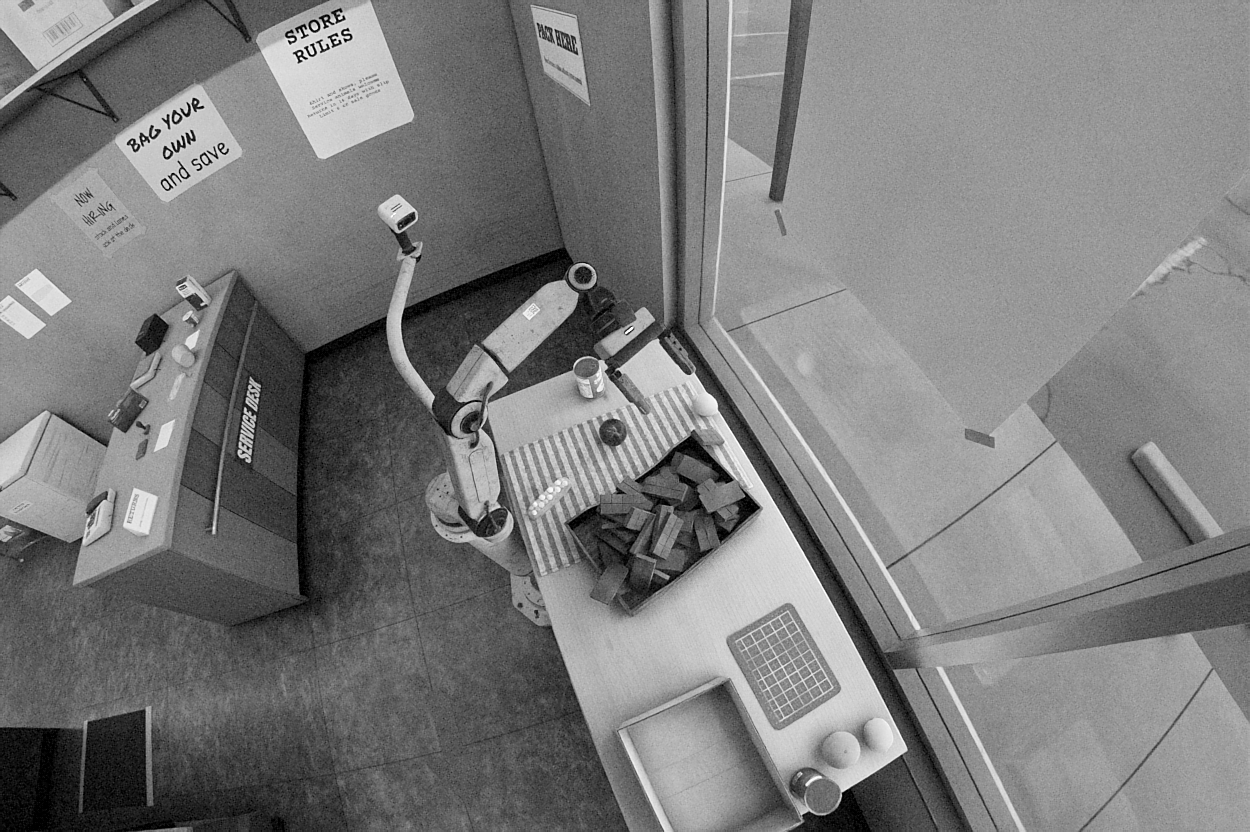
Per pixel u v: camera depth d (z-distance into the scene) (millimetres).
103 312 1748
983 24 277
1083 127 243
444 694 1610
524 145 2247
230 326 1923
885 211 544
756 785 708
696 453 1138
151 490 1238
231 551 1466
